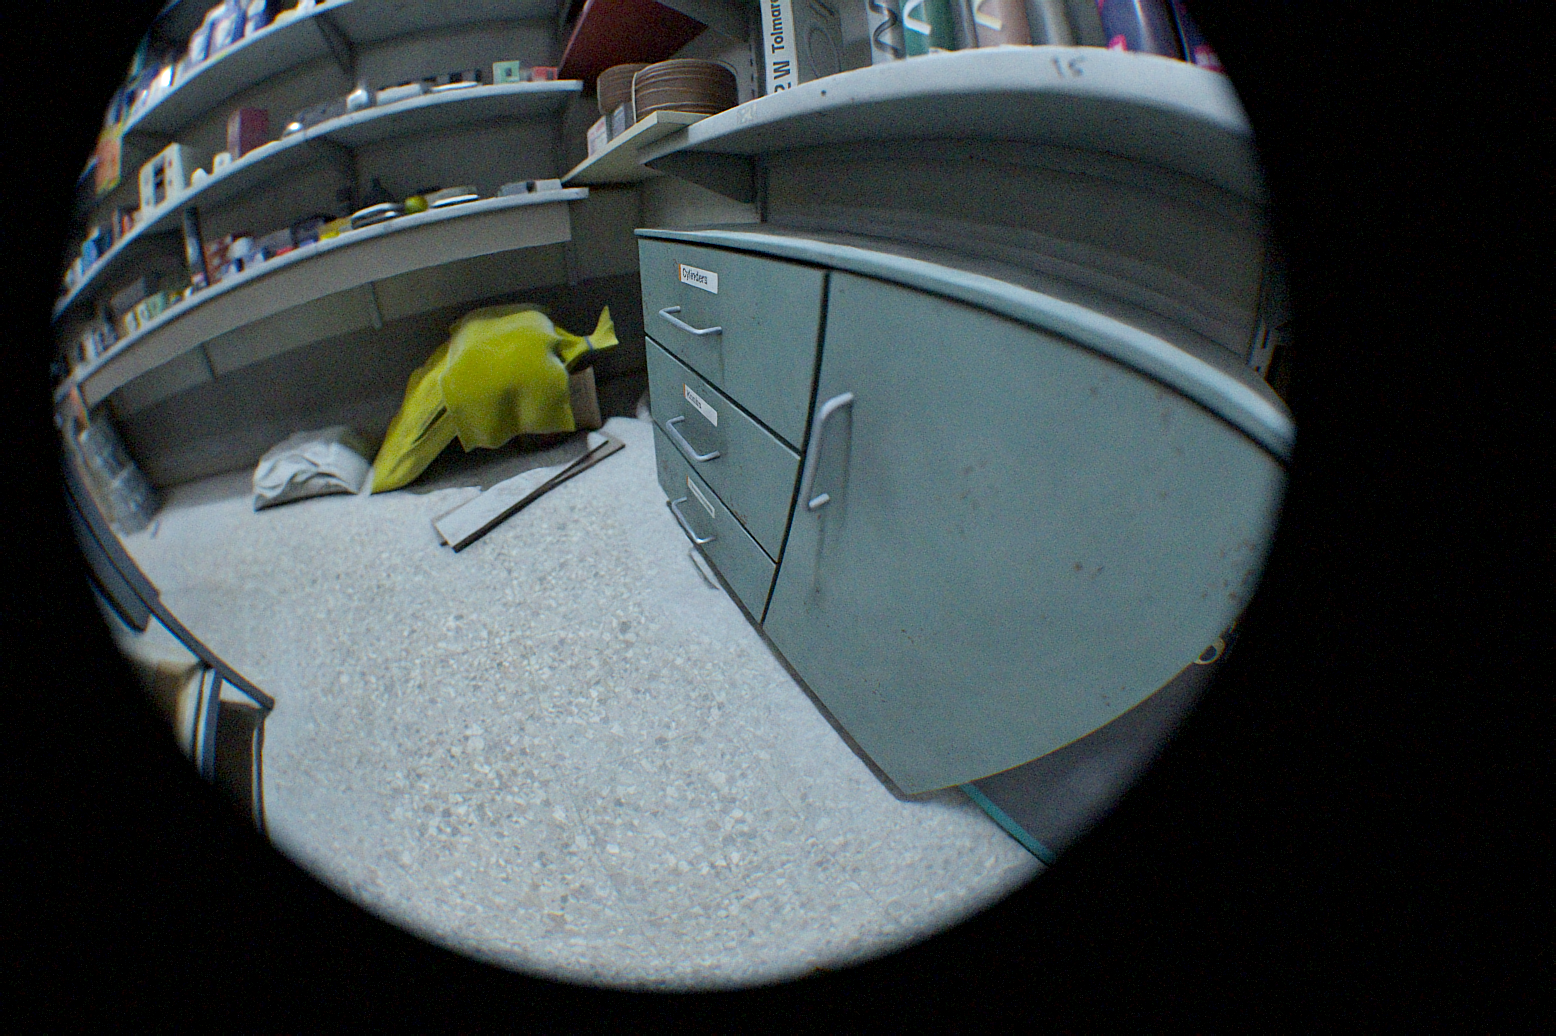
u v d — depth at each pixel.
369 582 0.622
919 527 0.236
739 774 0.334
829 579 0.352
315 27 0.421
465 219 0.869
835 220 0.609
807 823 0.232
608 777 0.333
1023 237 0.312
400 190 0.989
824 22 0.347
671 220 1.220
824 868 0.146
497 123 1.042
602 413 1.393
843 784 0.282
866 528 0.293
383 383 1.197
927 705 0.211
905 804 0.211
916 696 0.226
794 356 0.349
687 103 0.501
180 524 0.467
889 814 0.204
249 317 0.605
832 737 0.368
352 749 0.241
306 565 0.602
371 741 0.276
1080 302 0.149
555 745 0.378
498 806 0.249
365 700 0.350
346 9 0.433
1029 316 0.140
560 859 0.180
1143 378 0.080
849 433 0.299
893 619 0.264
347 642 0.454
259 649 0.314
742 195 0.757
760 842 0.215
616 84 0.674
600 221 1.384
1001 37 0.122
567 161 1.233
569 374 1.165
